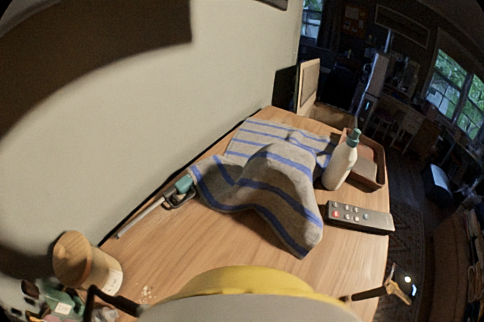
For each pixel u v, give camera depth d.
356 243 0.251
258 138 0.473
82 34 0.101
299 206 0.243
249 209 0.310
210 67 0.343
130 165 0.271
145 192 0.328
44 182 0.121
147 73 0.226
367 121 1.530
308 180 0.250
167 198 0.302
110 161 0.229
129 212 0.301
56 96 0.110
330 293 0.191
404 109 1.563
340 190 0.346
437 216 1.054
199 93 0.354
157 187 0.356
